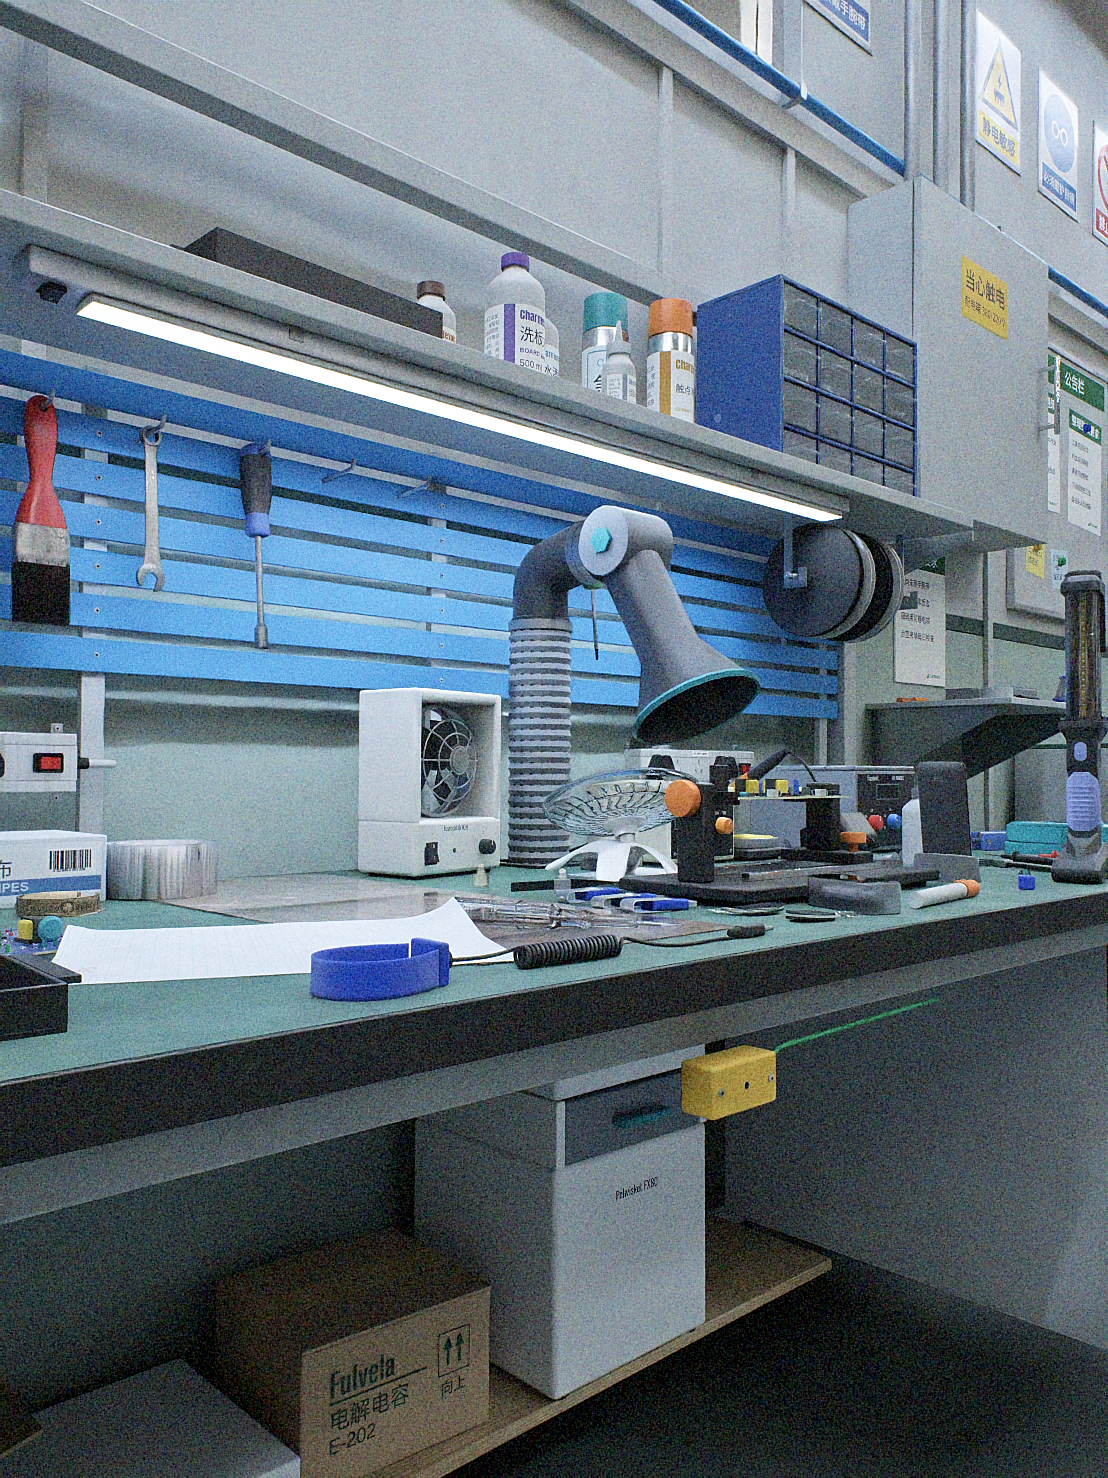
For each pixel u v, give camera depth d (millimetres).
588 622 1682
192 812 1311
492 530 1630
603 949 719
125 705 1259
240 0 1373
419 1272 1242
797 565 1805
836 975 825
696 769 1803
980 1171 1485
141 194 1284
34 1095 442
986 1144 1480
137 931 832
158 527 1189
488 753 1353
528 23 1696
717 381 1778
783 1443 1512
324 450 1375
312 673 1358
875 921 917
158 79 1238
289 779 1398
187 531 1253
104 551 1190
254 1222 1356
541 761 1429
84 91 1243
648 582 1307
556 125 1733
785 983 782
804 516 1866
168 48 1235
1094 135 3136
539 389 1258
